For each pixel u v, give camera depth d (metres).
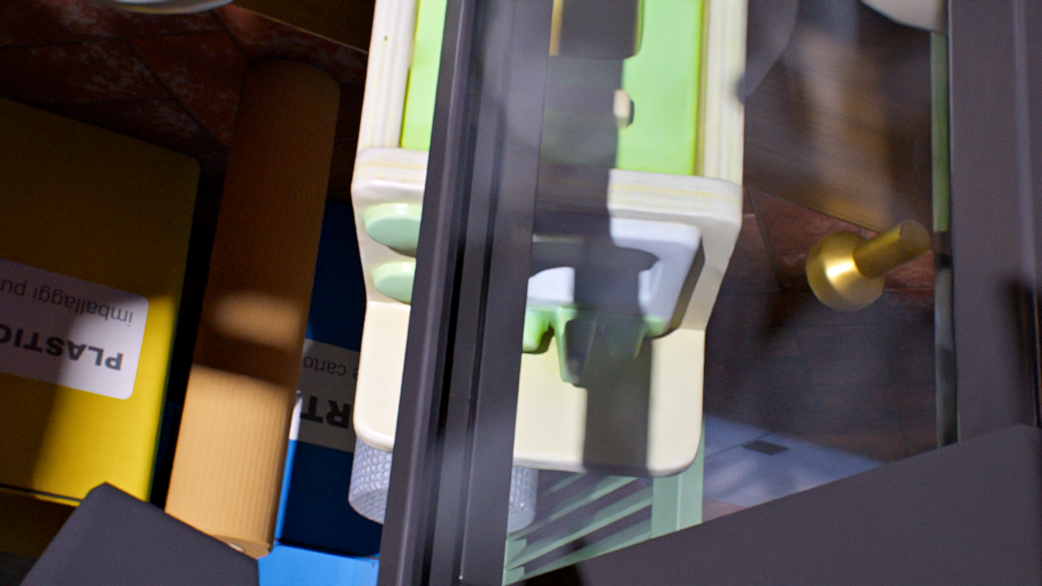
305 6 0.438
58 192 2.084
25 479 1.940
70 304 2.040
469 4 0.266
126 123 2.134
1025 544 0.121
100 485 0.082
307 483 2.121
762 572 0.145
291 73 1.928
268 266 1.829
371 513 2.148
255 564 0.086
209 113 2.087
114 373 2.038
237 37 1.906
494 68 0.264
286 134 1.896
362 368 0.378
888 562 0.133
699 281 0.357
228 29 1.894
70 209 2.084
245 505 1.725
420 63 0.346
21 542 2.245
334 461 2.149
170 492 1.755
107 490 0.081
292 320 1.829
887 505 0.129
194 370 1.805
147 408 2.045
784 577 0.143
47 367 1.999
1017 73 0.138
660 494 2.039
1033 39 0.139
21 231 2.042
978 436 0.118
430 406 0.238
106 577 0.079
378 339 0.381
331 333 2.213
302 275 1.856
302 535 2.092
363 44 0.453
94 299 2.058
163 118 2.111
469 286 0.248
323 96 1.942
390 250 0.356
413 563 0.229
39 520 2.265
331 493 2.132
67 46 1.961
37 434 1.965
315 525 2.106
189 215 2.174
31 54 1.987
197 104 2.067
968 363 0.133
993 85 0.140
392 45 0.345
